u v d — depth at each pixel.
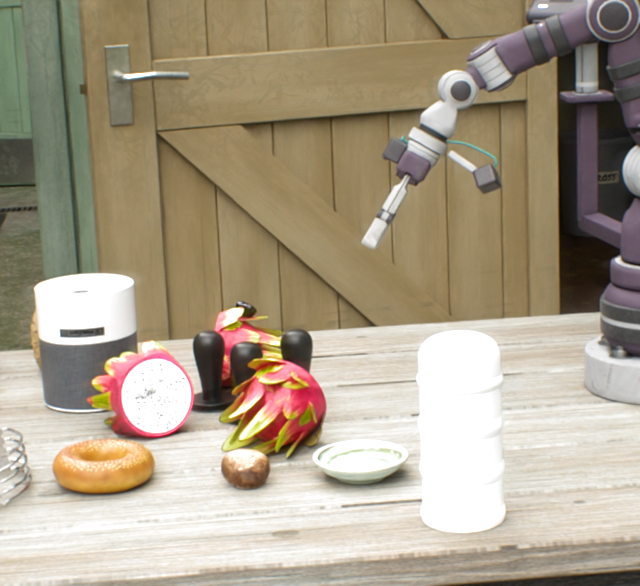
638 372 1.955
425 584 1.572
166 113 3.420
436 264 3.687
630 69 1.927
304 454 1.846
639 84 1.931
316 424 1.865
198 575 1.548
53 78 3.620
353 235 3.597
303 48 3.497
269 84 3.472
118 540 1.626
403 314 3.669
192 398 1.938
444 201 3.662
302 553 1.575
